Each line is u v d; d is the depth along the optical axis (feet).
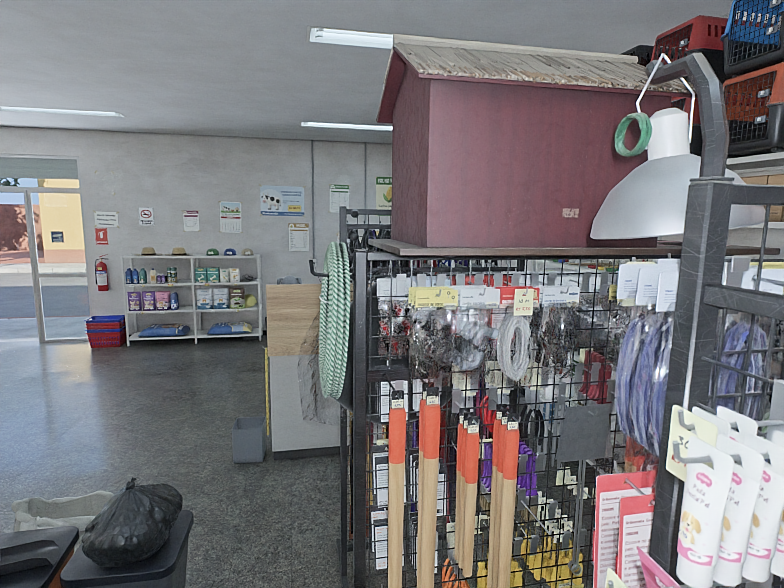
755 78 6.785
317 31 9.619
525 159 3.229
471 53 3.410
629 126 3.345
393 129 4.132
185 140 22.203
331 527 9.380
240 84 13.539
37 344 22.042
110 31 9.712
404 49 3.283
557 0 8.067
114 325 21.558
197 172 22.518
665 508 1.741
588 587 7.940
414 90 3.408
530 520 4.504
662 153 2.013
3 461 11.690
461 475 3.810
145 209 22.307
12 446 12.443
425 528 3.577
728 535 1.124
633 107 3.329
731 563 1.129
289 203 23.573
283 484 10.855
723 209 1.551
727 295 1.494
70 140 21.267
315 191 23.739
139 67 12.086
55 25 9.438
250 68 12.045
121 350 21.261
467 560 3.807
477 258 3.862
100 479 10.959
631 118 2.056
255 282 22.538
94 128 20.936
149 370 18.606
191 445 12.625
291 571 8.207
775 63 6.311
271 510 9.894
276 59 11.321
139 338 21.843
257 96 14.886
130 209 22.186
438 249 3.136
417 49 3.356
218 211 22.973
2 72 12.681
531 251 3.271
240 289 22.595
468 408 3.846
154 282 21.675
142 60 11.529
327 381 3.361
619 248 3.411
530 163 3.241
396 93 3.943
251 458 11.770
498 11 8.527
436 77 2.887
